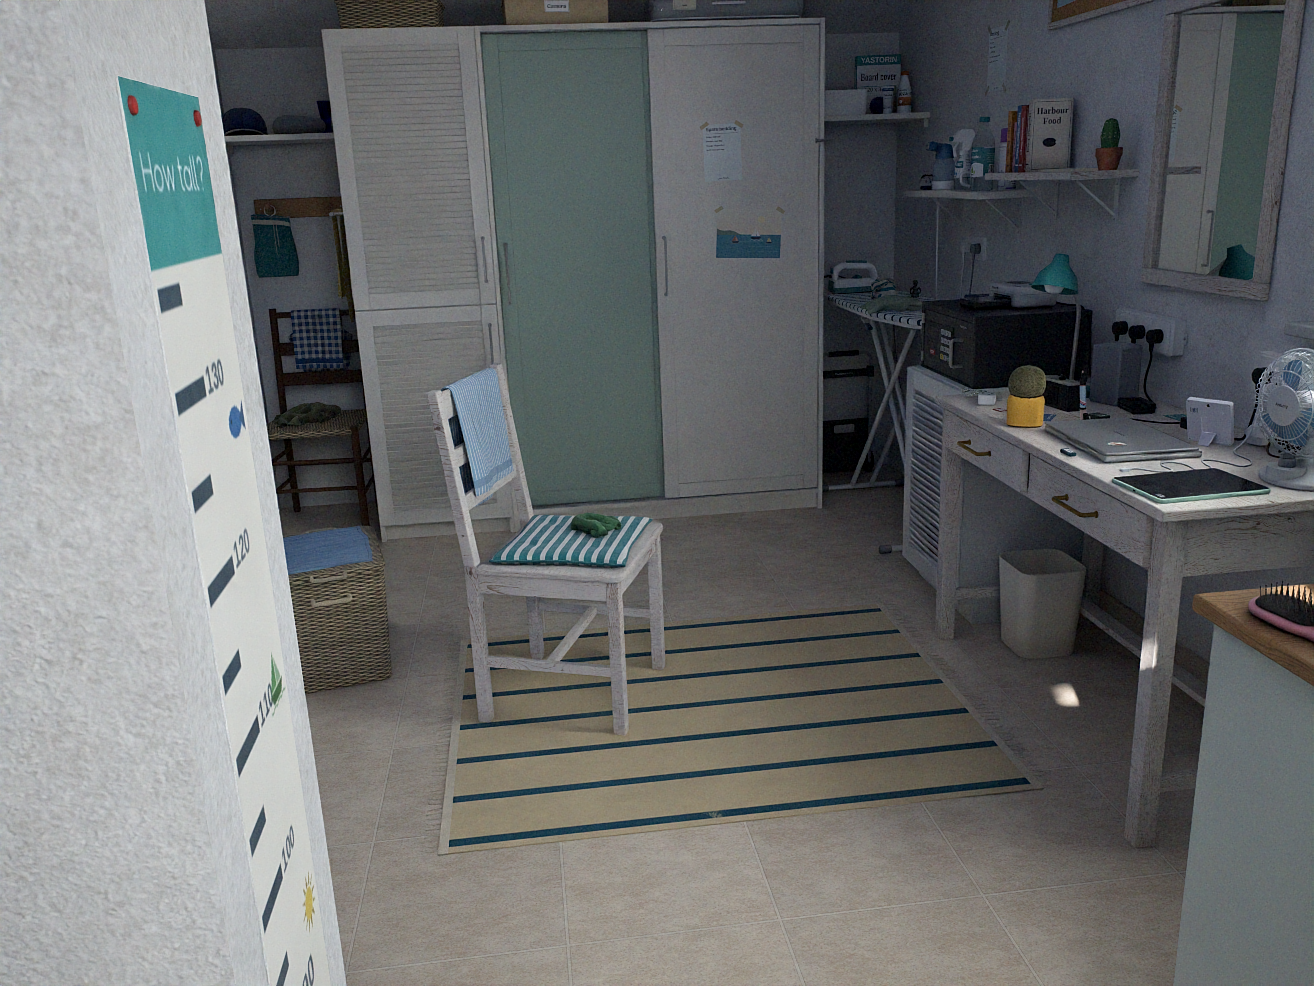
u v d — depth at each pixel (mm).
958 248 4246
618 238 4237
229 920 553
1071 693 2932
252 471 658
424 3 3887
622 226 4226
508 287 4189
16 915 529
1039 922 2059
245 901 583
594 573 2685
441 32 3890
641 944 2042
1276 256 2478
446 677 3174
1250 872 1320
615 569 2707
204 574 549
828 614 3500
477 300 4165
